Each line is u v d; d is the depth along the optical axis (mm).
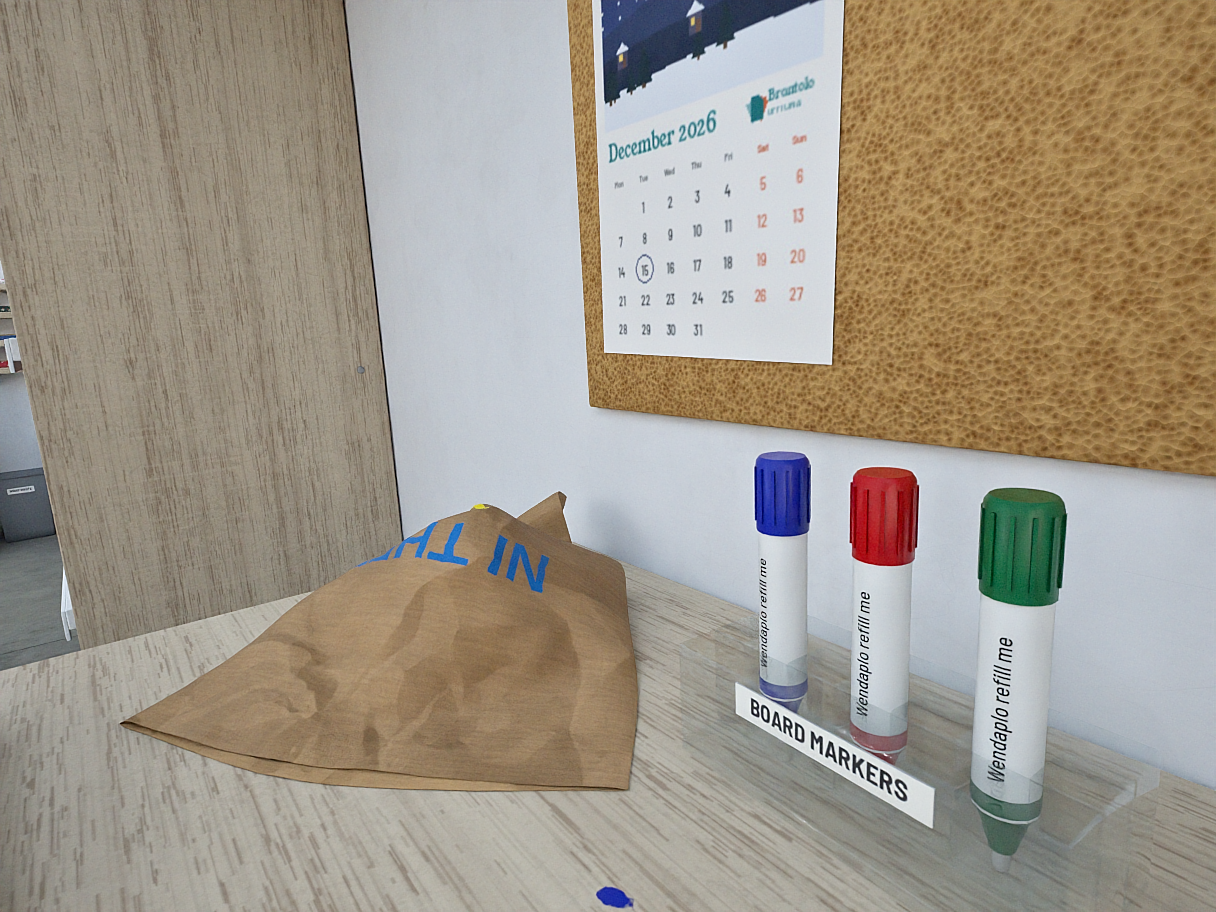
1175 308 250
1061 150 271
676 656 389
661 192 449
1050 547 194
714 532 470
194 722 334
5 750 331
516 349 644
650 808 269
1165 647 275
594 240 513
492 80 606
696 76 411
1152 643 278
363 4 802
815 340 373
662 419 495
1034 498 197
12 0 667
